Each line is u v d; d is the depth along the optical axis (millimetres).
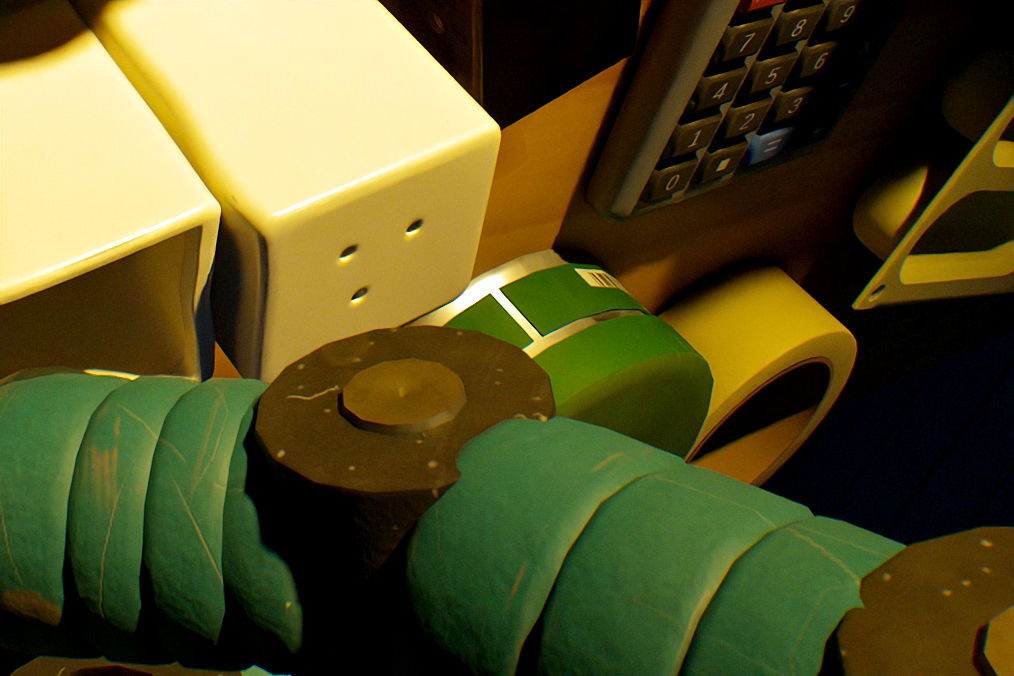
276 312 211
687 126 386
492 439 71
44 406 81
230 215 204
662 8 370
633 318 401
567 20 296
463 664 65
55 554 76
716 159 409
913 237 498
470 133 216
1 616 78
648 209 411
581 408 376
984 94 493
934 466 2357
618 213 401
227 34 228
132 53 224
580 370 378
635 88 383
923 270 540
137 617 76
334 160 208
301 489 72
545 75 304
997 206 610
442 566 67
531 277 405
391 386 77
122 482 76
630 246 448
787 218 507
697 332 480
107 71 218
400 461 71
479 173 221
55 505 77
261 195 202
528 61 297
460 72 297
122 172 202
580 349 384
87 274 237
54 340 225
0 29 224
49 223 194
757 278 499
